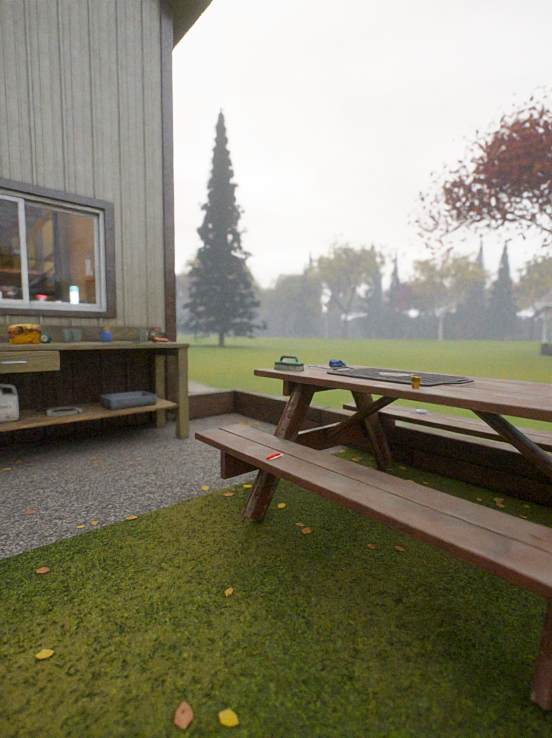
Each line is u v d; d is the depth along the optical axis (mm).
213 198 24040
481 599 1360
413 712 954
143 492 2224
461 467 2449
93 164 3232
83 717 932
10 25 2797
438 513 1103
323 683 1025
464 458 2431
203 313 24495
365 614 1280
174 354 3359
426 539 1004
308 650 1132
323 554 1626
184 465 2676
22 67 2864
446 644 1162
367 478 1361
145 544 1686
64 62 3041
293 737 892
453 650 1143
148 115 3515
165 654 1116
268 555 1614
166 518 1921
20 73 2859
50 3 2948
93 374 3370
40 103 2957
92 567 1519
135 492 2224
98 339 3340
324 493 1277
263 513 1895
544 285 45595
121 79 3335
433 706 970
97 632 1193
